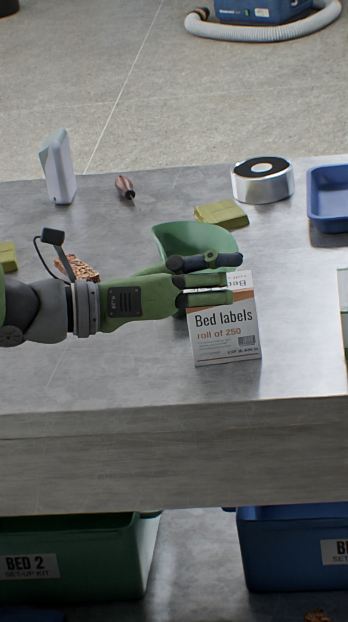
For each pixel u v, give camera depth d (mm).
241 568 2706
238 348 2072
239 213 2466
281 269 2307
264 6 6194
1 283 1741
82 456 2079
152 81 5932
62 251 1808
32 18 6952
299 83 5691
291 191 2542
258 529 2571
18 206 2659
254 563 2605
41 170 5264
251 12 6246
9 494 2122
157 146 5314
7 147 5510
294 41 6141
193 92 5756
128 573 2636
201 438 2044
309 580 2606
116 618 2627
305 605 2590
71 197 2641
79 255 2447
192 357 2107
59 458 2085
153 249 2429
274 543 2580
